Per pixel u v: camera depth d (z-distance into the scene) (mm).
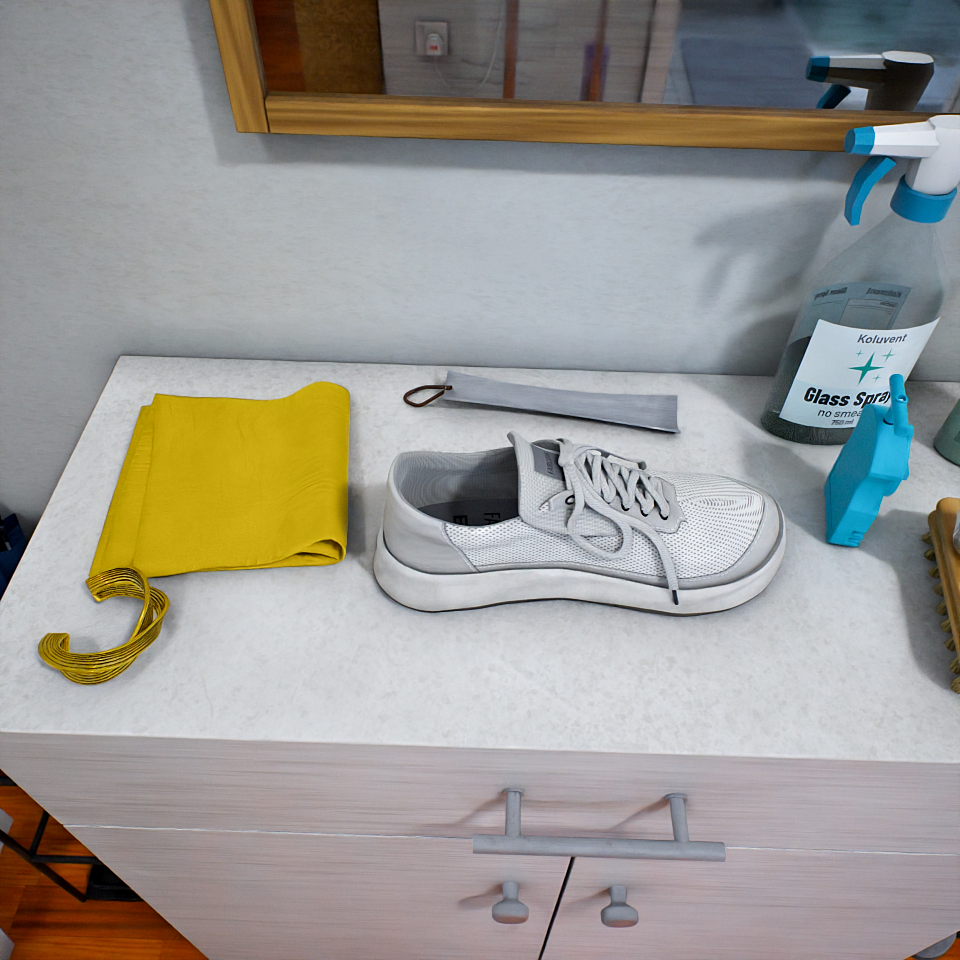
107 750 509
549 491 487
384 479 617
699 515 525
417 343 690
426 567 514
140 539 566
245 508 587
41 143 565
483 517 553
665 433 655
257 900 770
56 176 583
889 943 834
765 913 759
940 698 508
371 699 500
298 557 563
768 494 556
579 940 859
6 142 565
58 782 553
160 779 544
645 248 615
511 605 546
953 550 535
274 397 673
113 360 713
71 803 583
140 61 522
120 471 617
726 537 520
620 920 682
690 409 674
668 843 519
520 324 672
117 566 527
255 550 561
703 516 525
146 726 485
